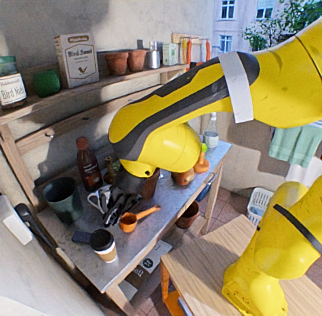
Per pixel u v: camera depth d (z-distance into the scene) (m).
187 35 1.067
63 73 0.499
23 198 0.604
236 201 1.784
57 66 0.528
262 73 0.169
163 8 0.833
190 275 0.570
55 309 0.169
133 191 0.438
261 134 1.418
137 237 0.560
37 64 0.496
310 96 0.156
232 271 0.506
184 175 0.738
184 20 1.008
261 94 0.175
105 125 0.842
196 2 1.032
